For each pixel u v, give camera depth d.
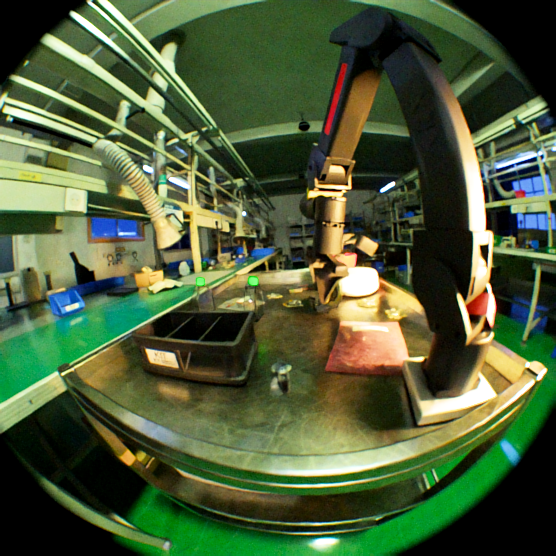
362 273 0.462
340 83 0.169
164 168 1.173
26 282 0.451
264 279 0.851
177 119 2.473
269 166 5.470
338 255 0.352
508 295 1.201
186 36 0.876
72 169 1.764
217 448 0.085
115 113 1.703
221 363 0.187
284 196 8.222
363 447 0.086
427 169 0.104
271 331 0.332
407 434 0.081
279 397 0.166
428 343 0.193
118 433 0.098
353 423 0.114
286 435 0.115
